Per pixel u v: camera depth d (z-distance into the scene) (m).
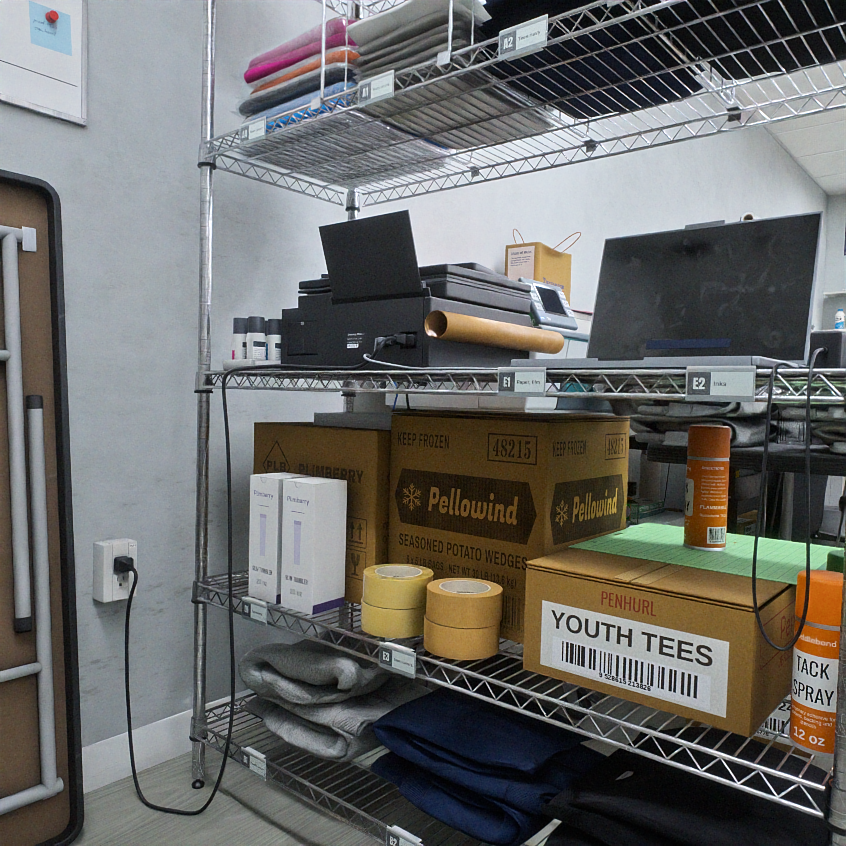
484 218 2.490
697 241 1.107
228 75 1.690
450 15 1.067
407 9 1.162
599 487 1.279
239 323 1.498
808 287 0.990
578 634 1.009
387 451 1.363
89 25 1.441
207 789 1.528
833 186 6.143
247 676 1.508
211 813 1.441
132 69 1.513
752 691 0.866
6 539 1.292
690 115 3.874
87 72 1.442
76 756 1.337
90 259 1.464
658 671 0.937
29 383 1.336
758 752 1.144
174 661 1.653
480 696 1.040
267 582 1.379
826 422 1.821
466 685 1.442
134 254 1.535
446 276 1.254
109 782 1.540
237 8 1.700
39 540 1.311
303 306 1.492
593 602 0.994
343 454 1.395
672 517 2.396
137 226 1.537
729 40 1.002
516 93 1.256
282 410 1.857
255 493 1.398
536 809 1.102
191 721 1.524
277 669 1.471
